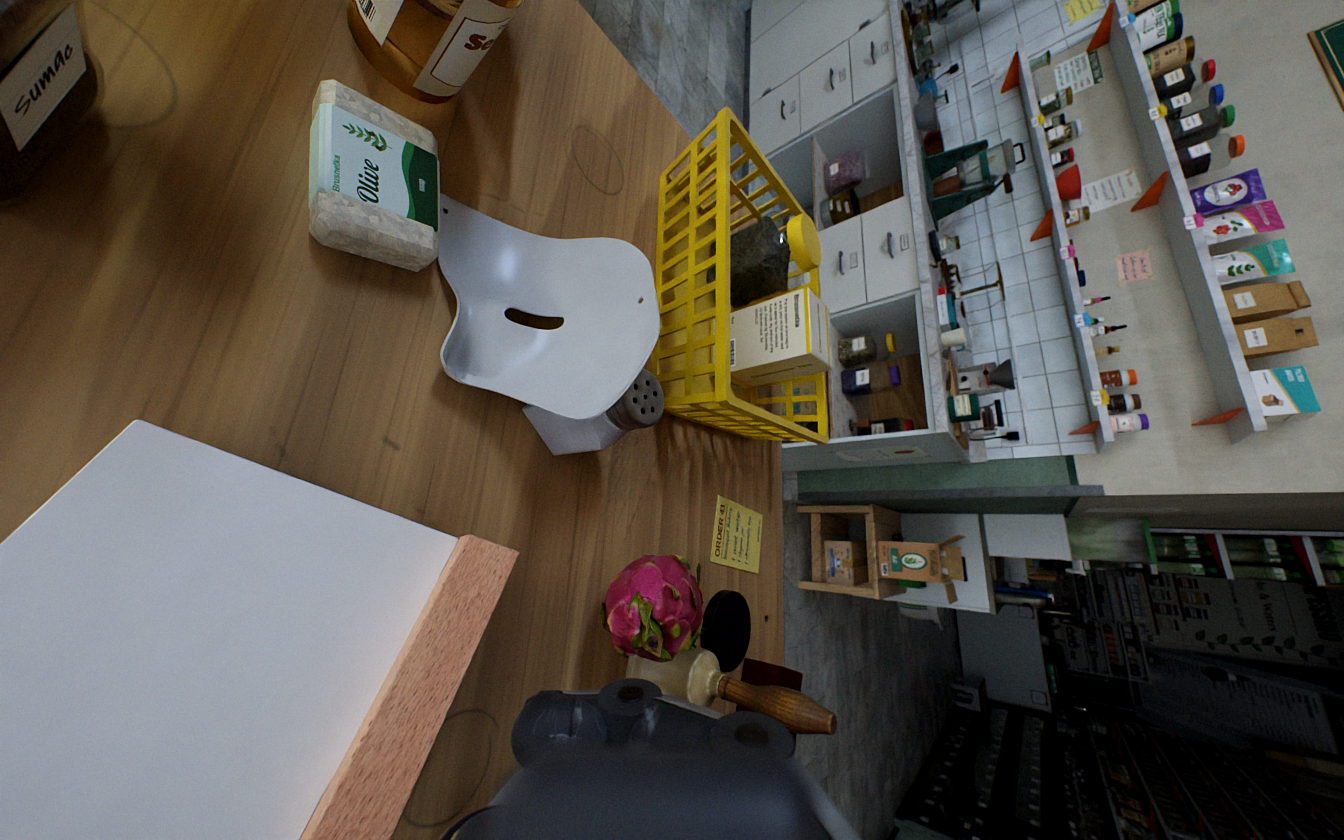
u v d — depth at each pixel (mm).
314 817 173
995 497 1759
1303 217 1422
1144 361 1579
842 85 2064
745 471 538
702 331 497
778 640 548
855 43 2078
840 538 2641
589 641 324
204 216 193
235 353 195
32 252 157
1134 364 1594
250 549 180
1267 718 5185
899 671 3669
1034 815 3252
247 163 207
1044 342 1778
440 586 210
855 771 2654
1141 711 6876
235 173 203
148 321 176
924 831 2931
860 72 2014
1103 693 7247
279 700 177
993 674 5756
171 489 168
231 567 175
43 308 157
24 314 154
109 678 150
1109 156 1803
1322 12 1512
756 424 439
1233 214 1426
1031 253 1888
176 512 167
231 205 200
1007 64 2143
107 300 169
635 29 1835
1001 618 5847
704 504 461
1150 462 1505
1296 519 1933
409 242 233
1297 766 4462
